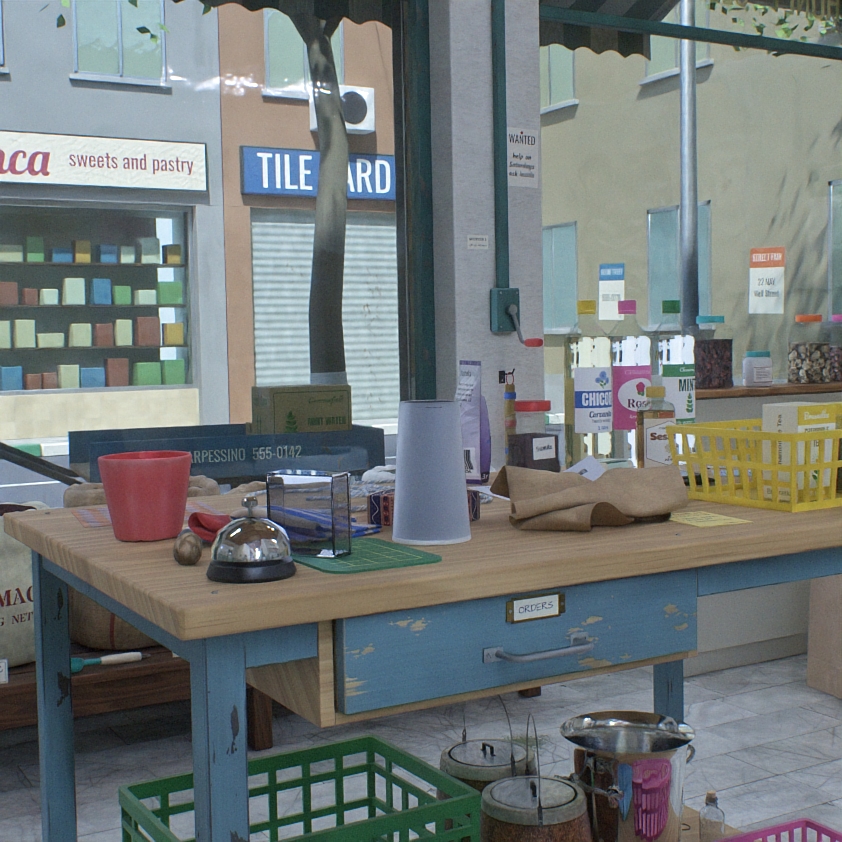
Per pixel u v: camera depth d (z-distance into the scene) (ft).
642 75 48.801
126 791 5.549
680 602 4.428
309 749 6.079
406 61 13.721
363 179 53.132
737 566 4.645
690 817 6.976
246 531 3.834
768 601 12.610
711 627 12.234
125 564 4.176
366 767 6.248
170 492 4.651
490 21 13.135
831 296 41.019
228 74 50.203
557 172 53.965
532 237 13.507
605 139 50.986
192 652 3.668
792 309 42.562
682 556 4.355
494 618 4.031
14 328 47.796
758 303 43.928
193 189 49.376
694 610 4.462
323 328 24.427
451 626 3.949
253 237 51.363
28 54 46.266
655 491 4.868
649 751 6.588
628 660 4.318
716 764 9.712
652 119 48.404
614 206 50.674
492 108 13.188
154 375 50.245
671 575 4.402
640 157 49.127
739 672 12.355
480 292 13.199
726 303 45.322
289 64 51.472
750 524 4.768
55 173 46.663
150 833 5.215
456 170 12.994
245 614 3.539
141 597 3.758
